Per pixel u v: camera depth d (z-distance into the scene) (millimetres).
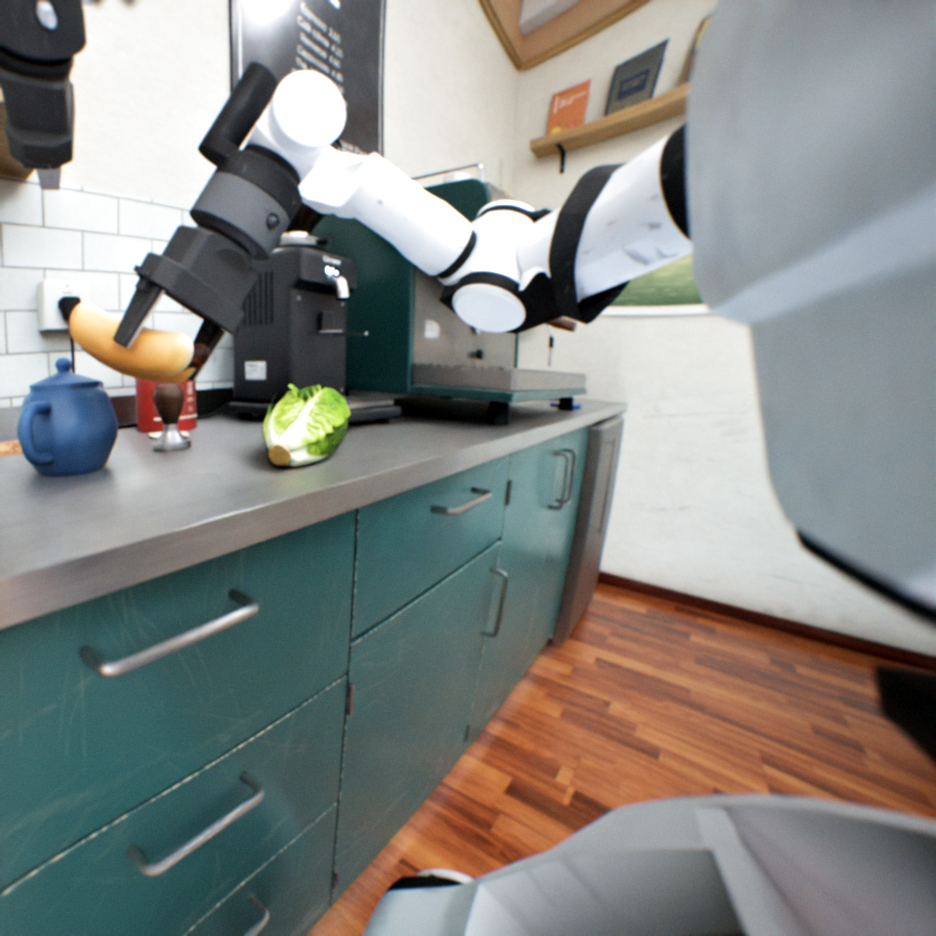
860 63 96
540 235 401
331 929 783
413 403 1423
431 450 649
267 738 501
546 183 1995
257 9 929
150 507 395
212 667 422
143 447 681
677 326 1763
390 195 422
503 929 278
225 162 386
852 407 117
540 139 1865
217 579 408
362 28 1169
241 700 458
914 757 1172
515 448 830
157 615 369
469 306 469
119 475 511
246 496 427
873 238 95
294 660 507
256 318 920
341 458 592
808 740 1189
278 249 888
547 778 1101
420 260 474
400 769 803
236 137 387
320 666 544
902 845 192
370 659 626
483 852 920
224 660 431
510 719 1334
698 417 1774
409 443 704
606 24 1725
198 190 951
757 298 146
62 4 291
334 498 469
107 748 354
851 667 1498
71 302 749
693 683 1412
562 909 263
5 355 752
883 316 105
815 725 1241
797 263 114
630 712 1305
